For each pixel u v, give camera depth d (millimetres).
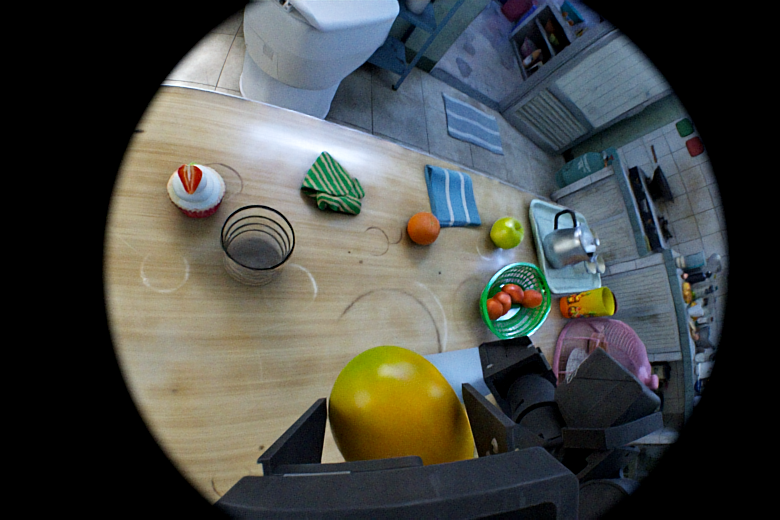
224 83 1100
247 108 408
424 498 62
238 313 343
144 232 298
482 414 126
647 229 1903
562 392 227
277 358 356
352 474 76
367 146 525
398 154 565
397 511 60
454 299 555
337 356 401
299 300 391
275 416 336
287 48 800
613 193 2069
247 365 334
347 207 448
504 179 2141
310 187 418
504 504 62
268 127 422
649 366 688
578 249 708
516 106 2253
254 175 394
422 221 492
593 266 849
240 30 1188
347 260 447
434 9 1472
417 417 137
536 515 73
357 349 420
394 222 517
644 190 1924
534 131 2479
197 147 355
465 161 1916
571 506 62
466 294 577
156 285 296
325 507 60
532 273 677
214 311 327
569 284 825
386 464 87
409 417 136
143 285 287
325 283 418
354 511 59
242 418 315
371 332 440
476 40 2578
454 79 2115
